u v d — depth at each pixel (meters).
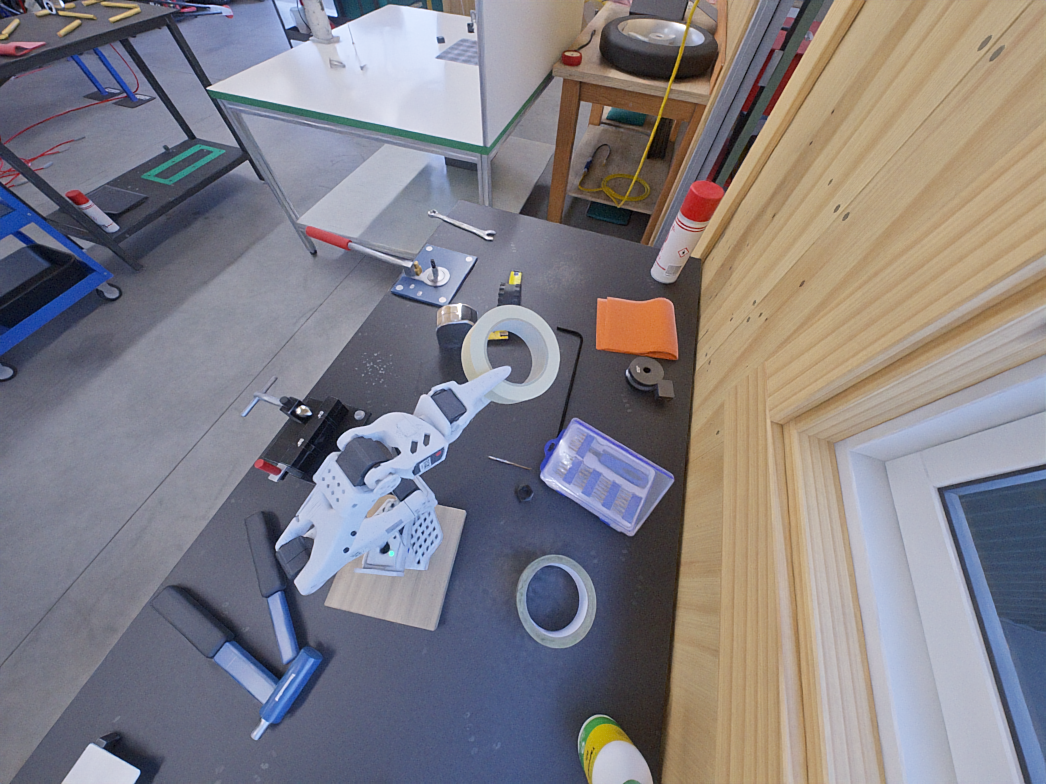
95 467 1.395
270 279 1.999
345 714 0.387
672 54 1.434
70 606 1.151
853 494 0.305
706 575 0.425
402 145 1.349
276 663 0.407
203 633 0.401
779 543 0.303
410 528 0.436
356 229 1.912
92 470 1.388
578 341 0.689
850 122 0.416
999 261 0.195
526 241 0.847
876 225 0.324
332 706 0.390
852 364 0.279
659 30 1.686
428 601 0.433
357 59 1.635
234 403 1.575
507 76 1.214
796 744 0.234
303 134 2.914
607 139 2.523
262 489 0.511
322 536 0.296
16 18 1.599
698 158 1.525
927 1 0.344
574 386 0.632
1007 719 0.198
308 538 0.338
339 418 0.559
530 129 3.153
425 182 2.192
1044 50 0.221
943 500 0.266
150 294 1.897
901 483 0.297
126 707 0.380
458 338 0.637
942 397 0.255
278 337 1.783
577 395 0.623
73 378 1.603
